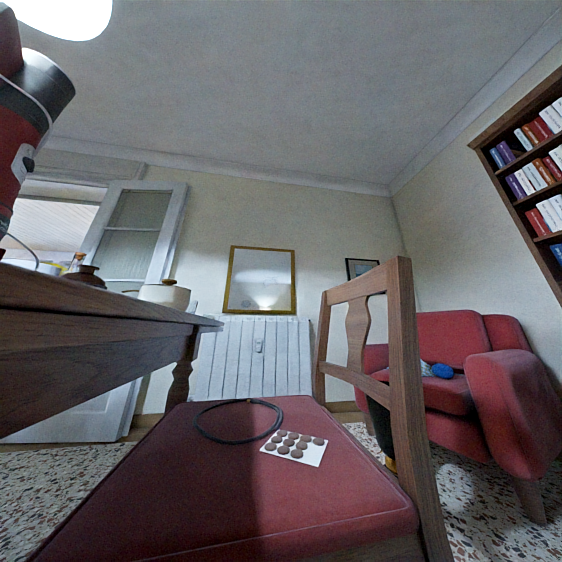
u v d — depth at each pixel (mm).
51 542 190
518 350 926
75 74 1222
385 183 2125
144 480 257
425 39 1070
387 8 967
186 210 1688
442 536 229
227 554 182
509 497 646
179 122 1504
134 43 1089
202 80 1250
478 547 497
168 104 1384
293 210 1901
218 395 1141
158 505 223
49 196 1787
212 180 1864
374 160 1836
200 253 1560
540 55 1083
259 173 1961
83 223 2670
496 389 647
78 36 523
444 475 742
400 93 1315
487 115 1327
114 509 218
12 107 330
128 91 1309
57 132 1584
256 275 1549
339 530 203
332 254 1785
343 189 2126
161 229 1424
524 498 577
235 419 437
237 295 1461
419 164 1838
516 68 1166
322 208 1979
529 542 509
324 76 1228
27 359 168
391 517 216
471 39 1069
